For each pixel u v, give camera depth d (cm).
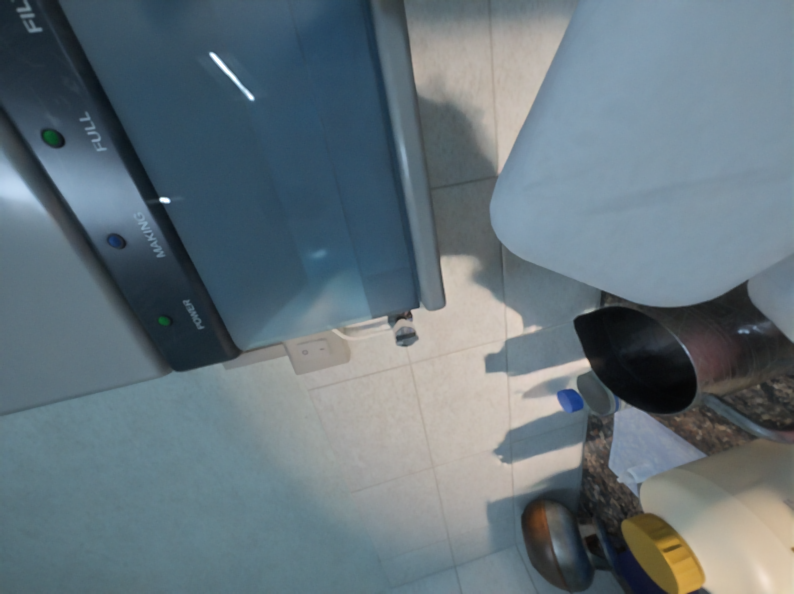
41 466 40.6
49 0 10.1
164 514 48.1
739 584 16.9
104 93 11.5
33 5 10.0
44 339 14.1
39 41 10.3
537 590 64.0
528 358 49.9
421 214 15.3
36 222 12.3
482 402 51.8
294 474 50.4
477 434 54.7
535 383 52.5
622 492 52.7
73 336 14.3
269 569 58.8
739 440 31.4
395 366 45.2
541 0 30.9
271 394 43.4
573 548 53.3
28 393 14.9
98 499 44.5
